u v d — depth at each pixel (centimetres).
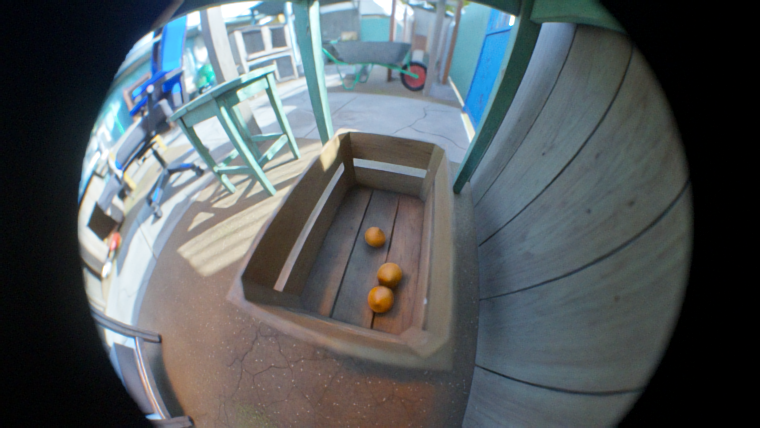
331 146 39.4
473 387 25.4
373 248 47.2
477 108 90.8
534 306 20.3
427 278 33.1
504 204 37.4
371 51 112.8
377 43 103.5
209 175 66.4
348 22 290.5
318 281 40.9
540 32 14.7
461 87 154.1
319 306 37.3
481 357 28.3
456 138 91.6
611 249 9.2
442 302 21.3
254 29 97.7
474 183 60.0
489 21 55.8
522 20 12.2
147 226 43.2
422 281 36.4
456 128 101.2
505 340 23.8
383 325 35.8
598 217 11.9
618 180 8.4
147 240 38.7
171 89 27.4
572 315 12.6
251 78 30.7
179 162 60.4
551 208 21.6
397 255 46.3
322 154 36.1
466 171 53.3
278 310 21.3
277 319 16.3
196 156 81.3
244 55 113.5
